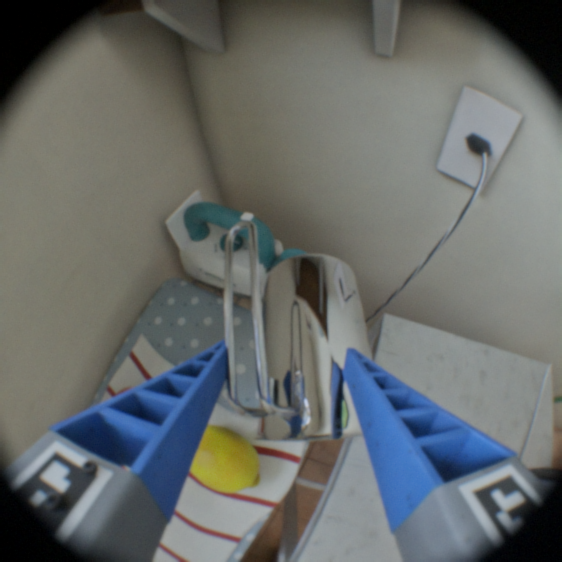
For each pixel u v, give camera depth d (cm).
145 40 14.9
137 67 16.9
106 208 24.7
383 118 21.9
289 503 43.1
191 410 5.8
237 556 15.7
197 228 33.0
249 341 31.7
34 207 14.5
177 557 14.7
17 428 14.6
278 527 69.2
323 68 19.2
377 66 16.4
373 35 13.3
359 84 19.4
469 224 27.0
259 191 43.1
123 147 22.7
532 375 23.2
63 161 15.7
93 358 29.4
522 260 24.5
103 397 26.7
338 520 17.9
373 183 31.0
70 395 24.8
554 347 30.6
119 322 33.9
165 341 31.9
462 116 15.5
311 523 19.7
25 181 12.3
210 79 24.9
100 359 31.0
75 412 25.9
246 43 18.5
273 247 30.3
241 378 29.1
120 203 26.6
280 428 10.4
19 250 14.2
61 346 22.7
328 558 14.8
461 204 25.4
